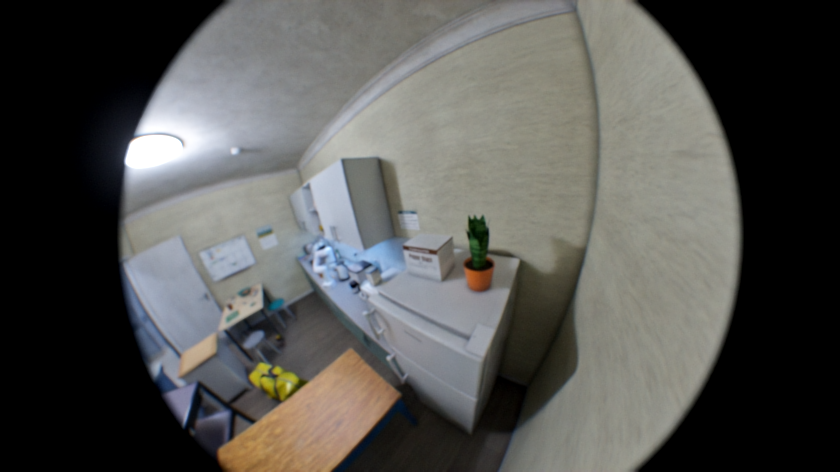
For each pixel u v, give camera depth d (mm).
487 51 515
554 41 354
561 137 517
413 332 527
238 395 927
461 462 669
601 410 174
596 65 289
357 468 620
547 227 686
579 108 429
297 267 2868
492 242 895
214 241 1614
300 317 2375
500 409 1003
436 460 702
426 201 1074
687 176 93
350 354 1035
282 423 499
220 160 1023
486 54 524
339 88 843
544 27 342
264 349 1658
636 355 155
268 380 1049
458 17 429
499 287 624
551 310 797
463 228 979
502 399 1081
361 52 578
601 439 123
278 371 1163
